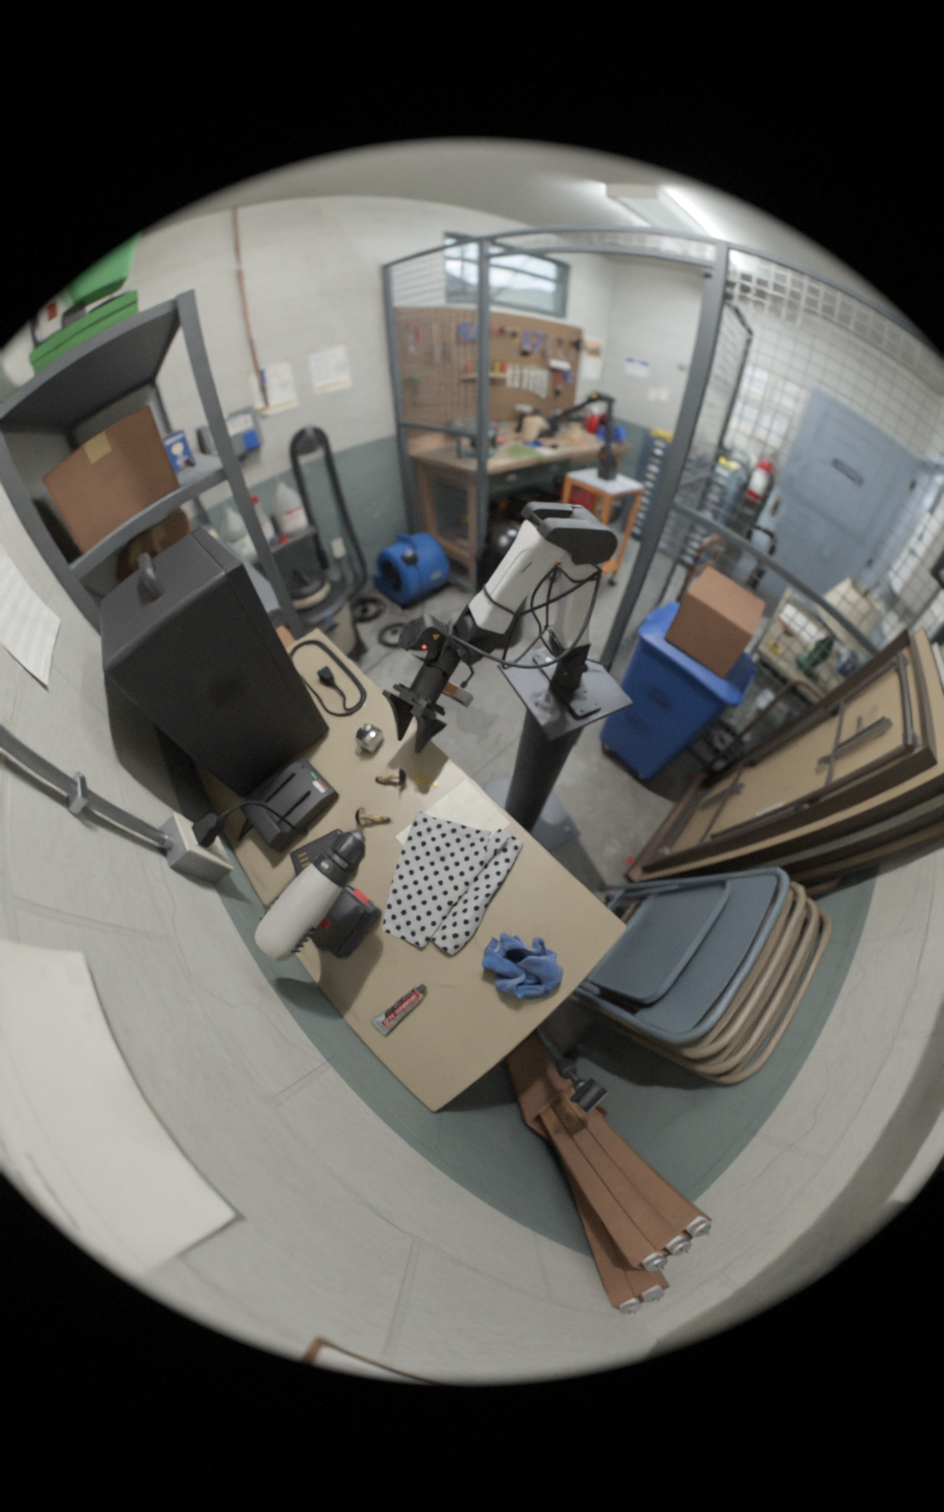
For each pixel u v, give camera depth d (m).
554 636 0.707
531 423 1.801
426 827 0.670
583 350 1.632
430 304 0.974
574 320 1.399
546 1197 0.336
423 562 2.022
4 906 0.097
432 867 0.638
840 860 0.551
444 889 0.610
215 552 0.419
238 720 0.560
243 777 0.648
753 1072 0.379
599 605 2.347
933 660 0.356
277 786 0.656
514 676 0.827
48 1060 0.061
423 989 0.526
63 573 0.355
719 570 2.688
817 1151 0.132
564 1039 1.171
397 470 1.855
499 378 1.638
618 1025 0.781
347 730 0.783
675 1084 0.541
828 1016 0.334
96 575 0.592
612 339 1.633
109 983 0.163
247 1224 0.072
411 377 1.334
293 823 0.634
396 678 2.018
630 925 1.021
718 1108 0.378
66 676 0.322
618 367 1.852
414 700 0.614
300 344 0.869
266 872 0.631
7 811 0.138
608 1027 1.067
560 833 1.578
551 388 1.907
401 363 1.242
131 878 0.285
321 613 1.666
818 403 0.858
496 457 1.707
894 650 0.527
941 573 0.300
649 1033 0.546
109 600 0.400
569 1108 0.577
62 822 0.213
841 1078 0.207
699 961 0.635
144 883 0.304
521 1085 0.817
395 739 0.771
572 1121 0.521
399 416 1.522
